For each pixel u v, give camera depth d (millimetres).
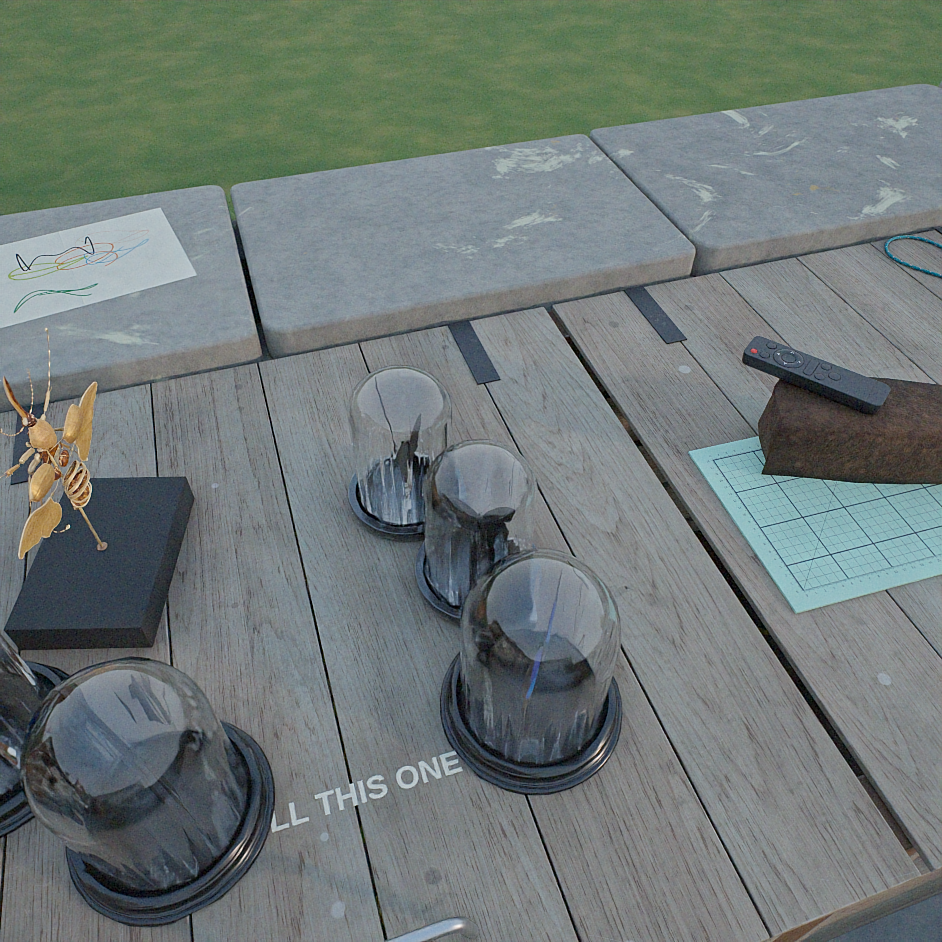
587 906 563
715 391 946
